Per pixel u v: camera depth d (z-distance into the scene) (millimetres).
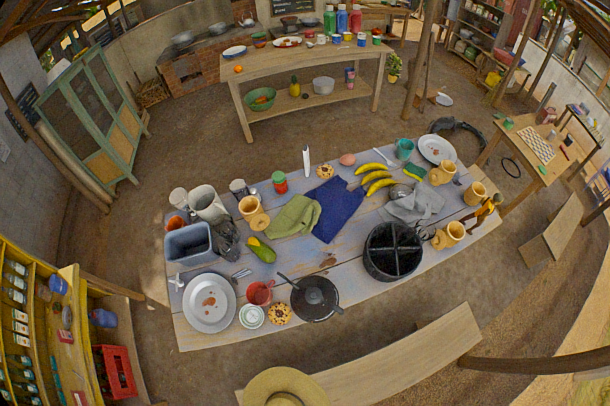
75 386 376
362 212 962
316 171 1066
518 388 878
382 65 1954
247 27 2537
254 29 2515
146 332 1246
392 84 2824
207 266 841
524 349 1060
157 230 1722
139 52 2438
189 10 2316
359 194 980
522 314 1229
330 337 1310
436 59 3475
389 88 2761
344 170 1081
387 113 2454
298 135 2265
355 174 1054
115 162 1610
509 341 1135
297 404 703
